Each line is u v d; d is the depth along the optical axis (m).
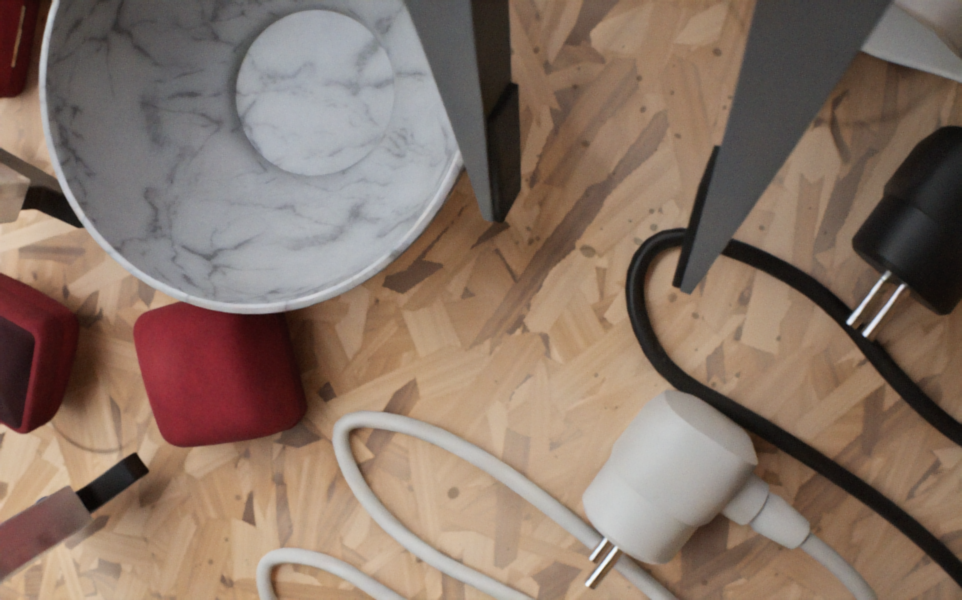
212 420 0.292
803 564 0.252
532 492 0.280
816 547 0.230
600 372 0.266
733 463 0.223
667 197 0.244
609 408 0.268
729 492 0.227
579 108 0.249
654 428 0.233
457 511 0.298
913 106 0.207
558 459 0.279
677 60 0.233
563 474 0.279
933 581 0.234
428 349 0.288
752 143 0.112
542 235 0.263
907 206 0.192
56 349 0.320
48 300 0.326
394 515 0.309
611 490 0.245
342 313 0.298
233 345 0.282
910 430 0.228
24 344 0.314
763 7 0.091
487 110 0.144
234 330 0.282
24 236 0.345
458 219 0.273
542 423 0.278
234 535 0.339
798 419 0.243
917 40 0.190
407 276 0.285
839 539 0.245
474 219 0.271
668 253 0.248
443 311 0.283
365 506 0.306
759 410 0.248
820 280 0.231
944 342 0.218
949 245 0.185
